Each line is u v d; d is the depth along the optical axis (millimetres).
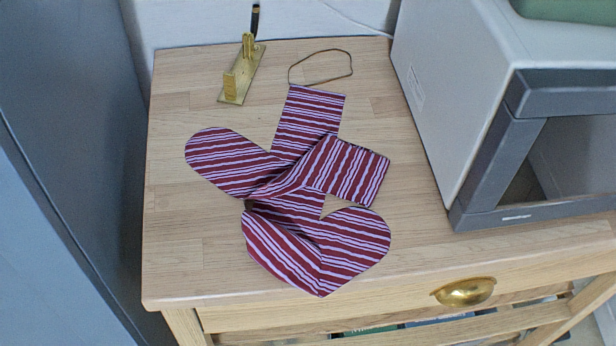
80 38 517
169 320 627
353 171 659
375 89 761
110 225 596
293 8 804
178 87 752
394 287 636
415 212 632
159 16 778
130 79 783
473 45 495
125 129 726
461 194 565
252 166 663
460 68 534
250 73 767
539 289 999
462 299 653
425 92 647
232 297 564
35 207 380
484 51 473
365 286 588
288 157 675
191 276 572
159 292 558
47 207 400
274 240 572
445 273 594
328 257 589
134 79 816
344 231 611
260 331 939
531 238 612
